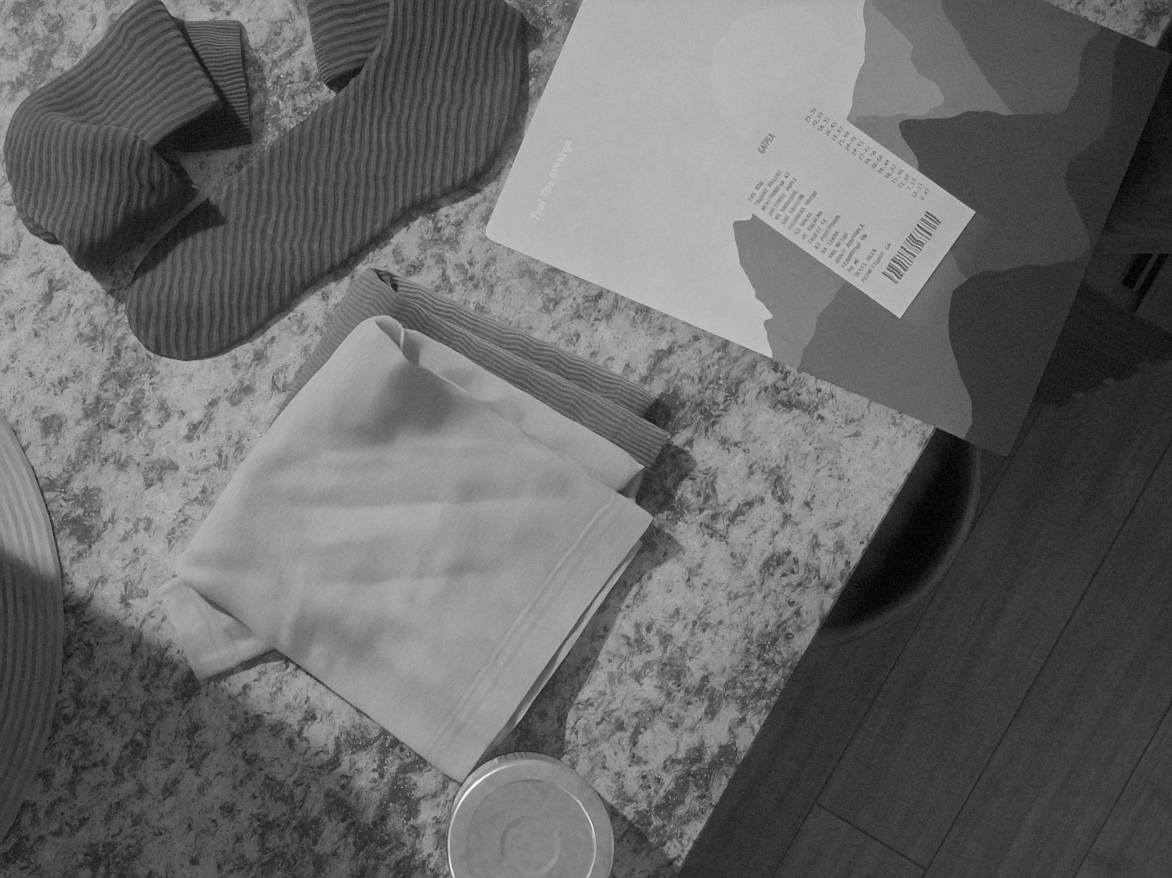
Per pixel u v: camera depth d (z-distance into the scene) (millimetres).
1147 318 1456
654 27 899
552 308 890
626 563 873
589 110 895
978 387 887
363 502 861
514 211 893
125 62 881
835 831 1784
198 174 894
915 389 886
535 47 899
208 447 885
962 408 886
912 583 1408
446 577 860
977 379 887
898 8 900
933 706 1792
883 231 891
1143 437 1811
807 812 1785
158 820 872
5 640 875
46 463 884
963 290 889
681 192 893
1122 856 1782
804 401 887
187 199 877
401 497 862
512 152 895
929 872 1781
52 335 889
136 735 875
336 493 861
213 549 849
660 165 894
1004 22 899
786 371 888
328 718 876
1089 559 1803
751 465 884
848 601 1550
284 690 877
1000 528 1805
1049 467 1809
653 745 875
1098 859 1782
